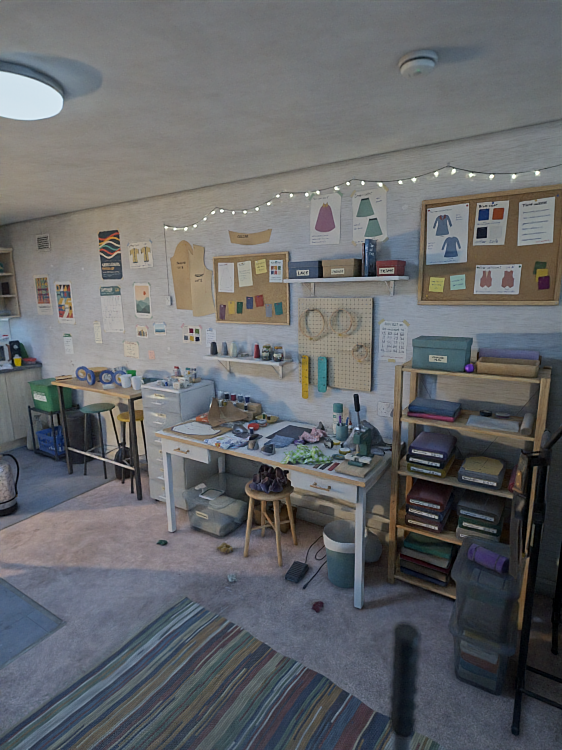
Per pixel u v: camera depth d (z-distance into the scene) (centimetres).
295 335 293.6
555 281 207.7
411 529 234.8
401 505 273.5
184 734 165.8
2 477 325.7
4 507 329.3
